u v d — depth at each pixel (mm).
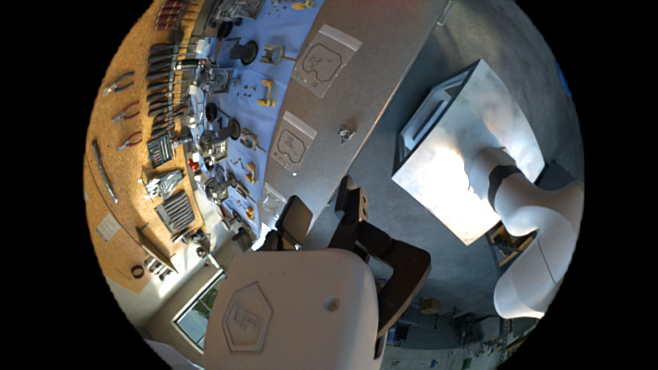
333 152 309
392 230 1431
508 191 163
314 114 289
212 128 460
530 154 192
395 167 484
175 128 474
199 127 509
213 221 1230
